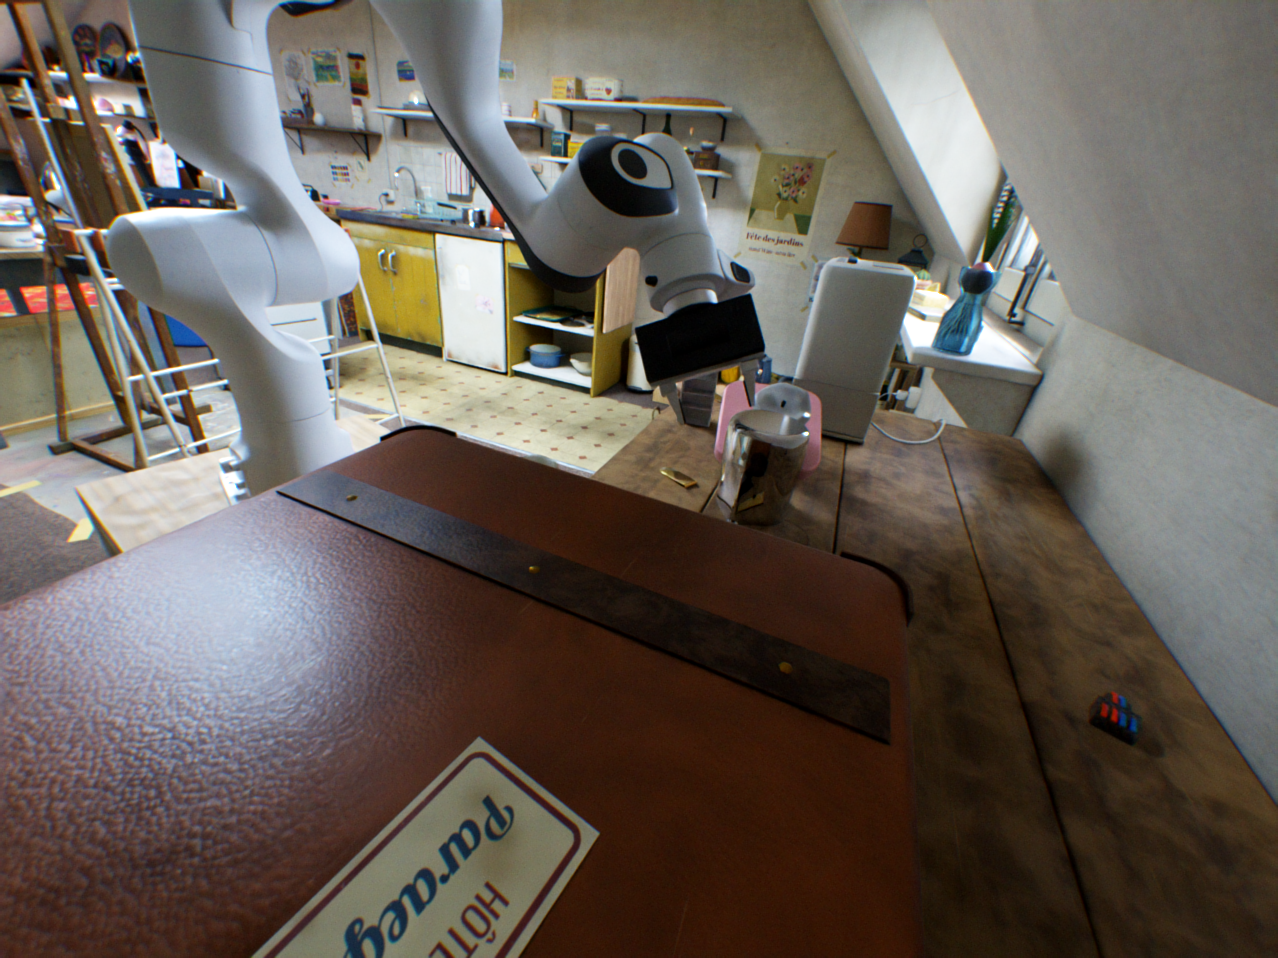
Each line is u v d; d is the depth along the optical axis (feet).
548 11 9.830
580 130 10.477
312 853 0.445
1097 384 2.364
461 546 0.830
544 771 0.527
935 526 2.015
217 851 0.440
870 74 5.609
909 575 1.713
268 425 2.196
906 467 2.486
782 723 0.604
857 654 0.712
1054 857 0.969
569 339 12.455
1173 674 1.424
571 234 1.719
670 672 0.654
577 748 0.552
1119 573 1.849
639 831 0.486
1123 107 1.386
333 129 11.984
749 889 0.453
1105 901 0.911
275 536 0.815
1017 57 1.860
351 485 0.958
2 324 6.675
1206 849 1.009
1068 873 0.947
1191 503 1.607
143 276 1.712
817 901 0.450
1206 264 1.382
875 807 0.527
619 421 9.756
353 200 13.375
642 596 0.766
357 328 13.081
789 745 0.580
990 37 2.002
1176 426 1.770
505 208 1.858
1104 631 1.557
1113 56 1.316
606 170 1.563
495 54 1.645
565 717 0.584
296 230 1.996
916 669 1.350
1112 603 1.684
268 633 0.647
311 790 0.490
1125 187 1.588
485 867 0.447
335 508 0.889
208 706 0.554
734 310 1.782
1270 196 1.049
